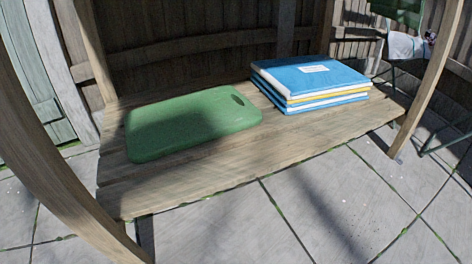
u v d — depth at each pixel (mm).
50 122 780
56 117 764
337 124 626
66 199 241
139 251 444
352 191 705
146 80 917
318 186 734
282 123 633
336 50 1270
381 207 638
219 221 640
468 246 436
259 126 623
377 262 491
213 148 555
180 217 649
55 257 486
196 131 566
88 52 621
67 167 253
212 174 487
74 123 815
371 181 732
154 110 653
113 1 652
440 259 440
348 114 669
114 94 761
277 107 726
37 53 595
